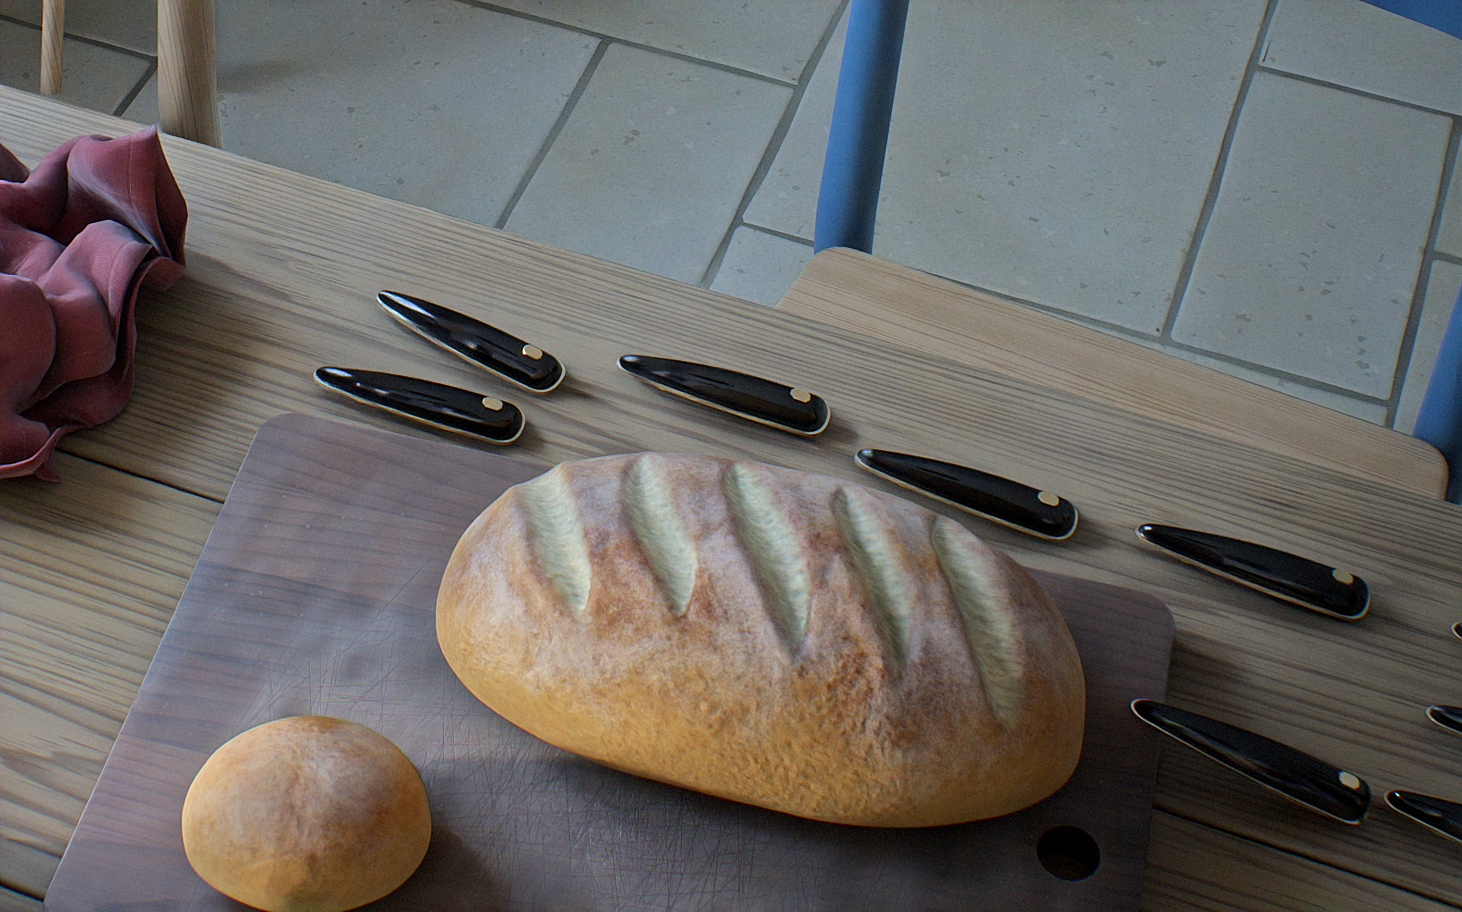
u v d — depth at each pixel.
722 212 2.280
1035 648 0.962
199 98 1.684
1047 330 1.566
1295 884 0.981
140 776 0.995
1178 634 1.061
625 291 1.195
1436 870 0.985
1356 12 2.463
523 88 2.392
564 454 1.128
